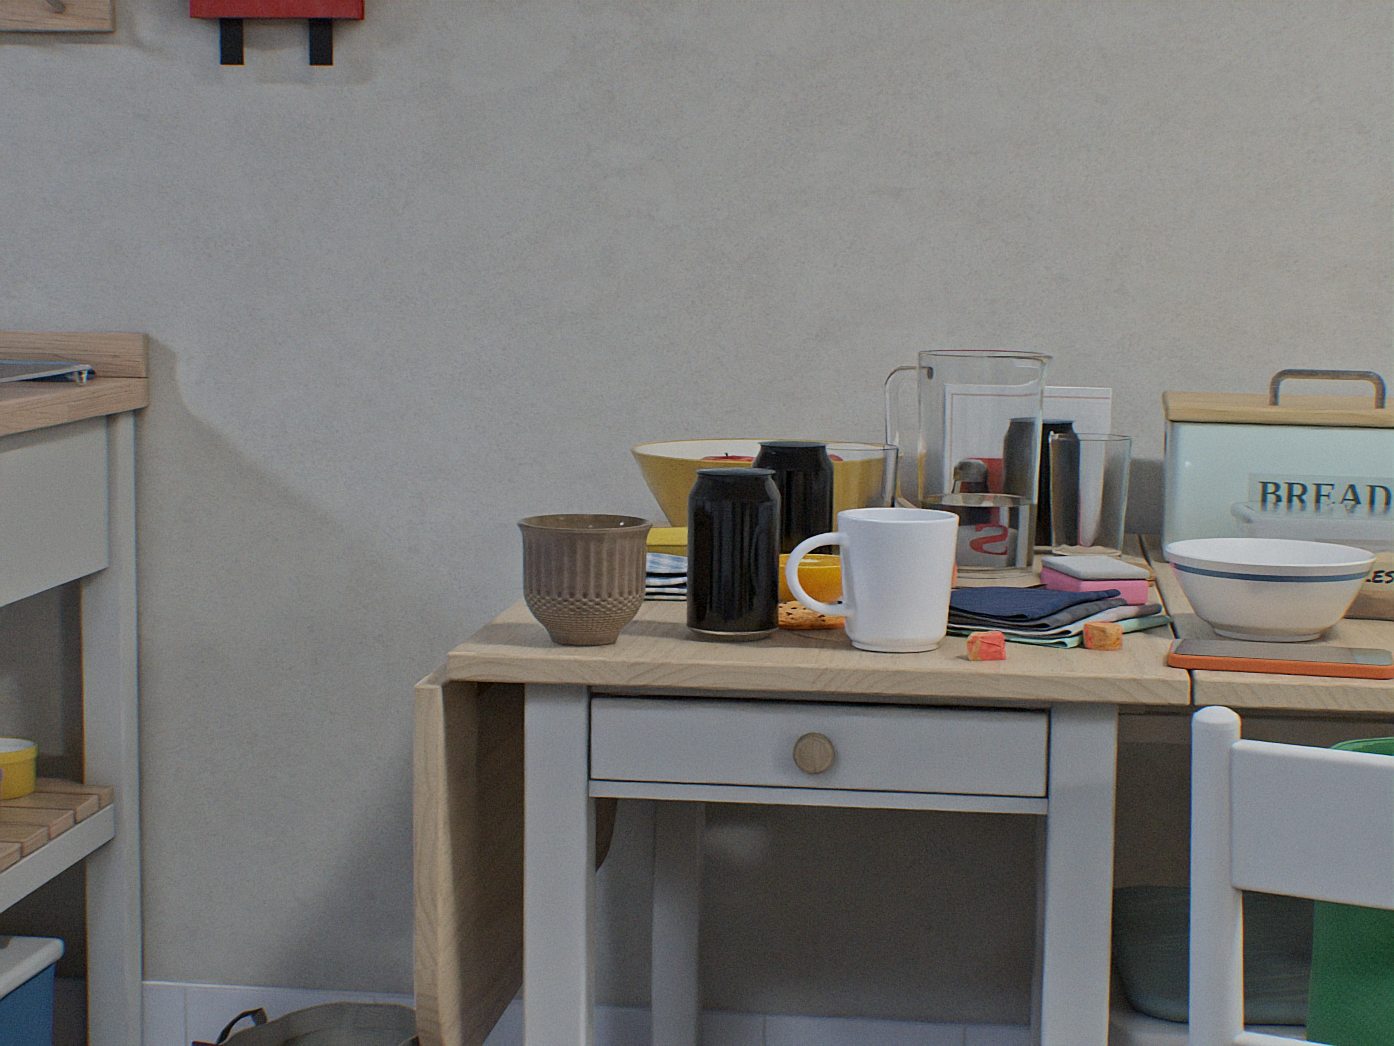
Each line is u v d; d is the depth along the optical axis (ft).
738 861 8.458
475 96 8.272
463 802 5.995
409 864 8.602
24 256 8.523
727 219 8.217
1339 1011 4.555
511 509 8.416
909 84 8.095
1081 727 5.725
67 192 8.479
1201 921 4.189
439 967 5.810
